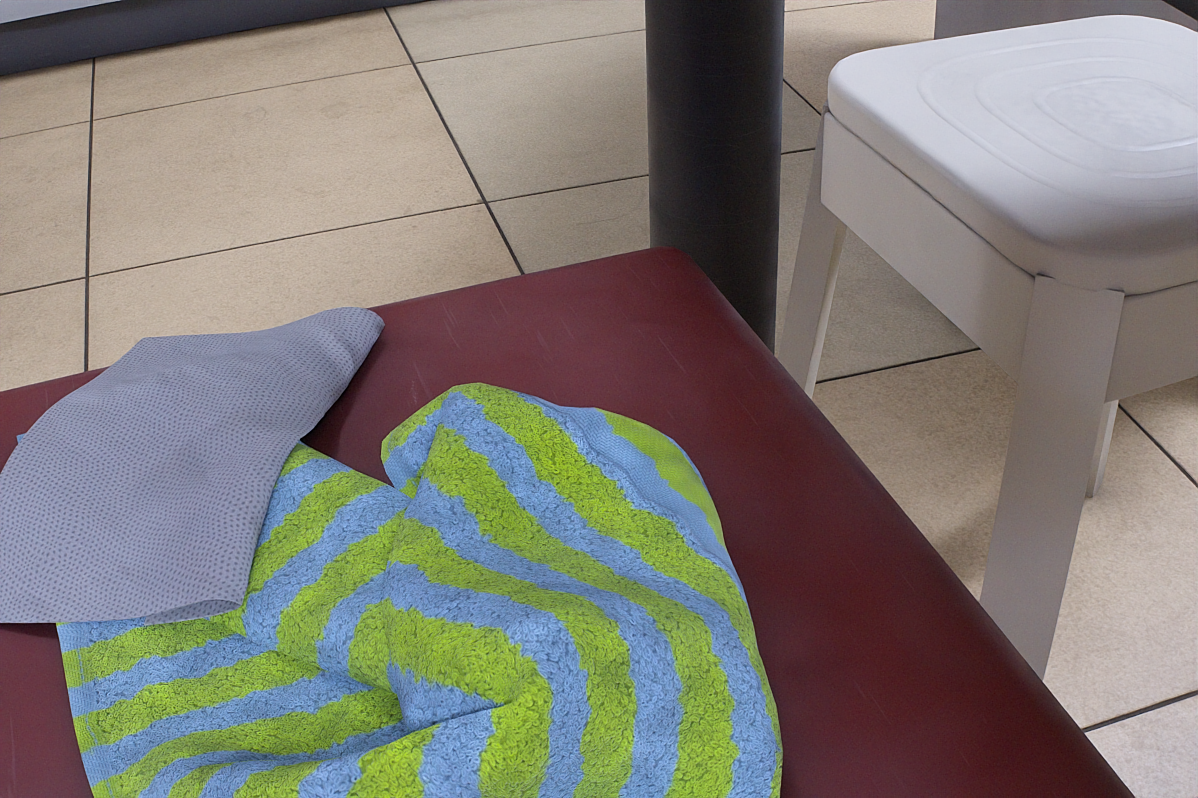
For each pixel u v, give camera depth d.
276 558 0.401
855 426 1.277
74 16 2.077
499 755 0.305
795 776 0.353
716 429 0.473
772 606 0.404
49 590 0.409
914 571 0.413
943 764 0.354
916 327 1.406
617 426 0.408
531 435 0.404
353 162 1.760
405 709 0.331
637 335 0.521
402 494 0.419
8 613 0.406
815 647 0.390
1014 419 0.717
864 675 0.380
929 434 1.263
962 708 0.369
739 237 0.641
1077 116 0.784
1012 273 0.699
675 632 0.337
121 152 1.827
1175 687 1.001
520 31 2.103
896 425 1.276
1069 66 0.844
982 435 1.259
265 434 0.438
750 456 0.460
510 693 0.316
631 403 0.487
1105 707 0.990
